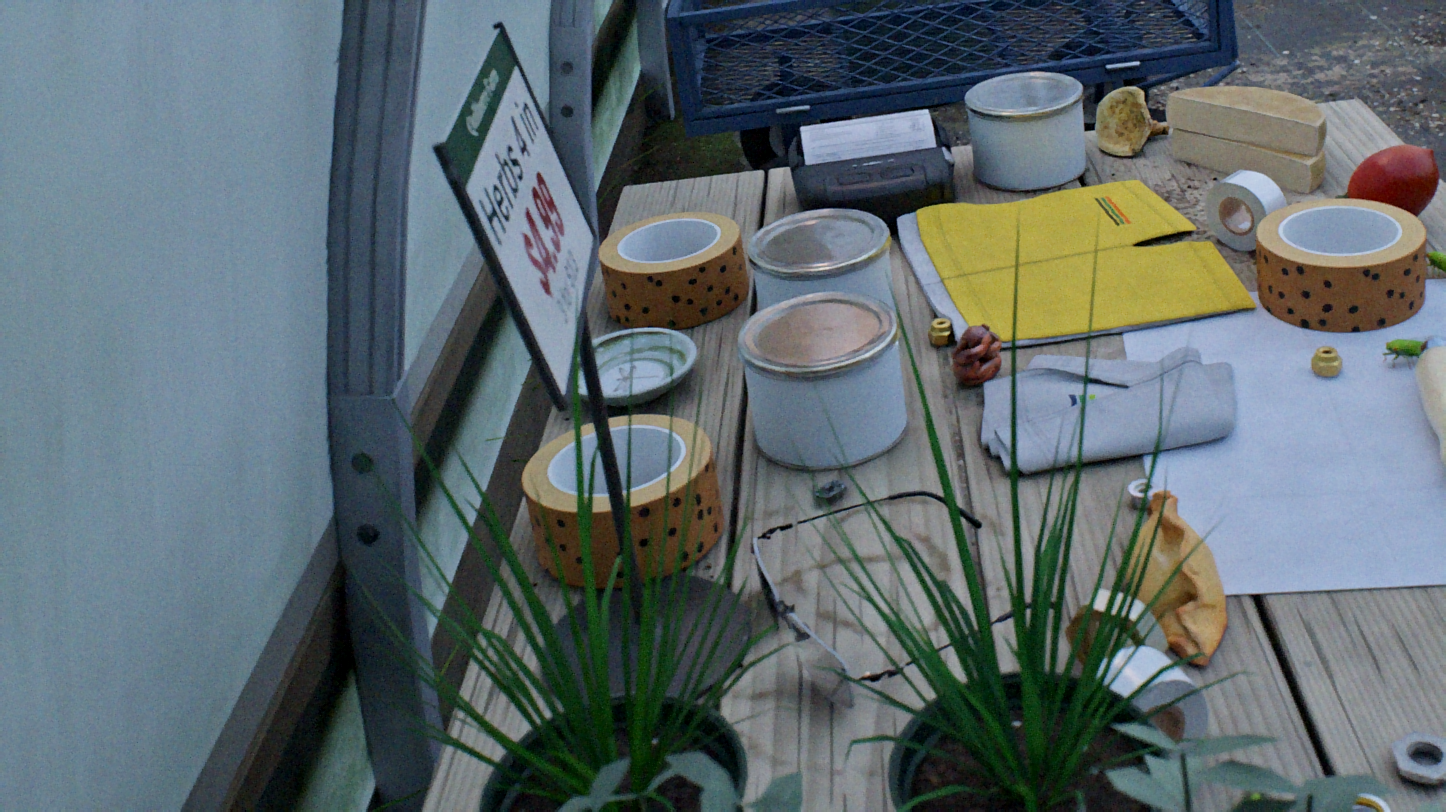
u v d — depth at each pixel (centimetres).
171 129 92.1
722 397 104.8
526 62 235.6
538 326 66.2
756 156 331.4
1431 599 75.4
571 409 106.1
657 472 93.0
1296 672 72.1
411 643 149.6
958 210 125.2
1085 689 58.0
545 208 74.7
